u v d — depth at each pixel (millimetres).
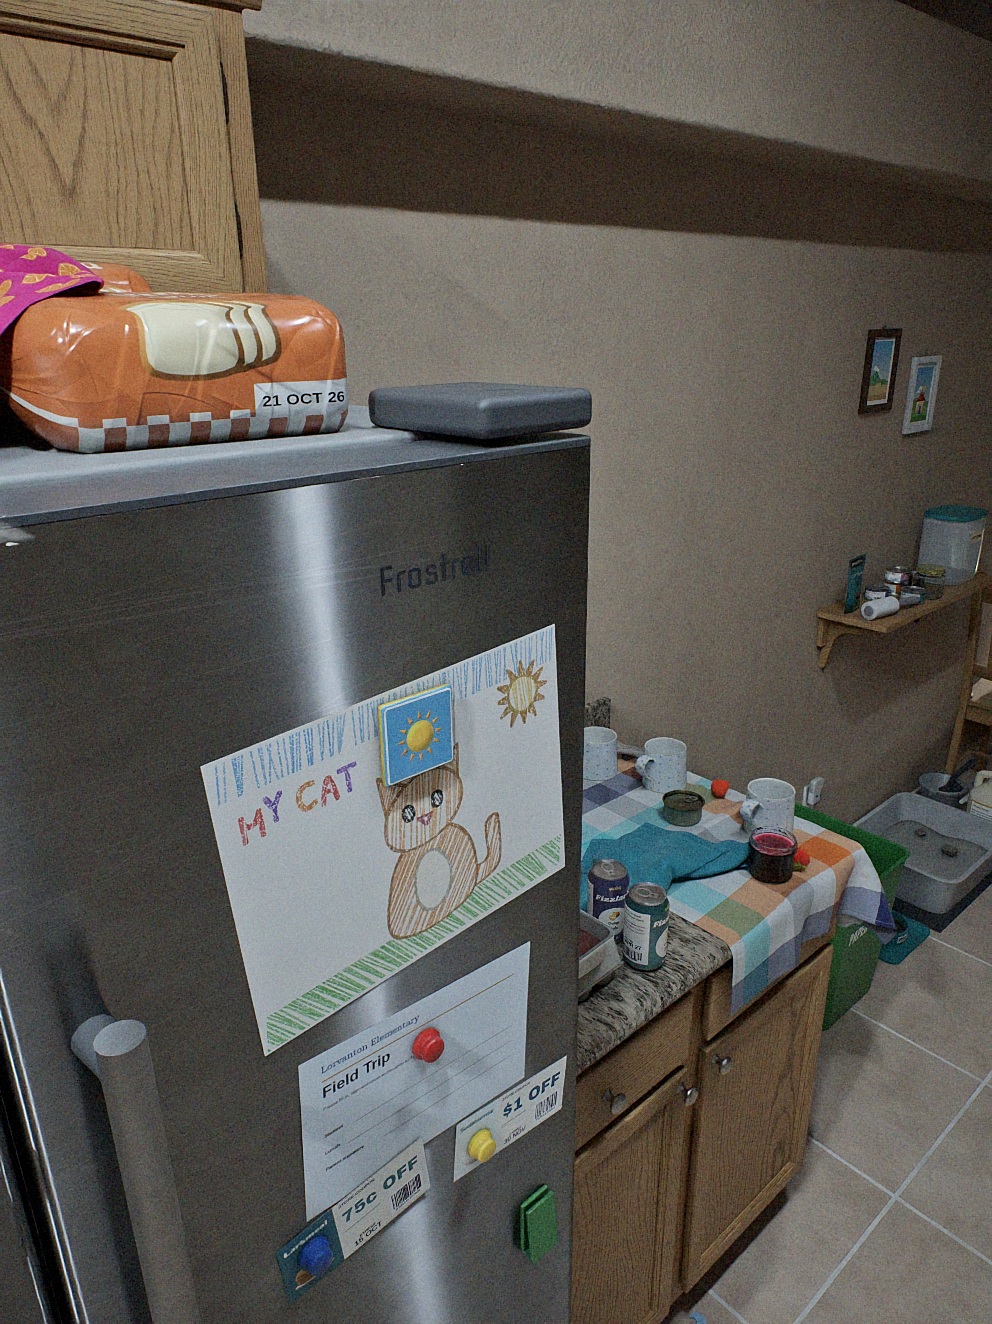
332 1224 675
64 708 448
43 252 703
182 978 533
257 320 595
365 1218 698
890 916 1677
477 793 661
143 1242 490
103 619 449
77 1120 511
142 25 838
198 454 557
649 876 1528
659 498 2038
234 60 919
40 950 471
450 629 604
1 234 814
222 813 523
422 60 1208
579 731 723
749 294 2068
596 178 1677
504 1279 858
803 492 2441
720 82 1594
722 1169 1665
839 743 2989
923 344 2678
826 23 1747
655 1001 1305
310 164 1311
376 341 1457
